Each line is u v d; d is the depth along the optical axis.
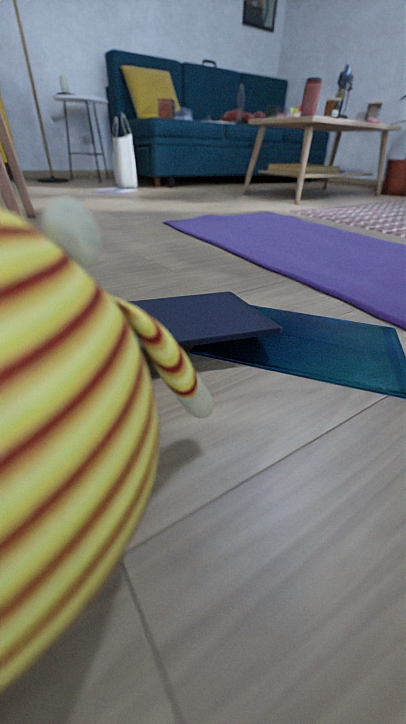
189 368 0.274
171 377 0.271
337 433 0.356
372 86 2.589
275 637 0.206
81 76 2.458
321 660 0.197
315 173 1.961
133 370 0.183
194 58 2.807
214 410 0.382
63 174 2.709
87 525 0.137
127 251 0.940
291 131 2.704
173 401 0.393
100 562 0.153
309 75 3.000
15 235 0.139
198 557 0.244
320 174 1.908
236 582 0.231
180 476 0.304
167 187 2.427
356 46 2.601
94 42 2.400
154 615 0.213
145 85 2.369
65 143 2.616
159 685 0.186
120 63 2.361
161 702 0.180
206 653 0.198
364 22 2.506
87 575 0.145
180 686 0.186
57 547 0.125
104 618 0.211
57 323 0.135
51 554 0.123
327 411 0.386
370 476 0.310
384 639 0.206
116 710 0.177
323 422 0.370
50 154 2.599
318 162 3.030
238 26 2.867
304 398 0.405
